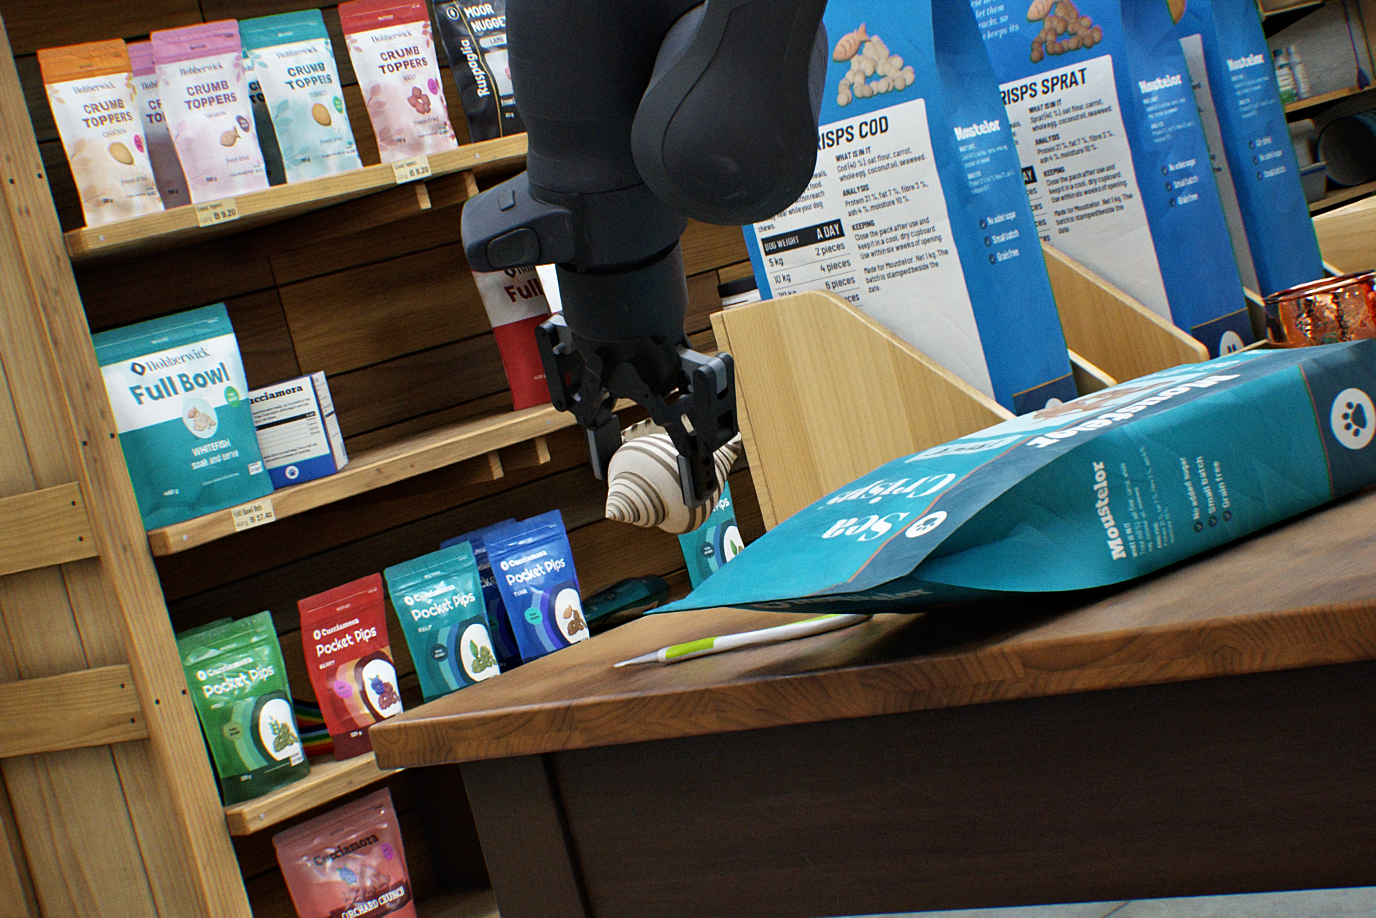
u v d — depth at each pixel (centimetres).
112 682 363.1
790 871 181.8
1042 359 211.0
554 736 185.7
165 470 367.7
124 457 361.5
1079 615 165.9
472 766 196.2
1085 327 229.1
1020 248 210.9
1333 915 362.4
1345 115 1157.5
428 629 394.5
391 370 443.3
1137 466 171.2
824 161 212.4
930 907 175.5
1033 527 168.8
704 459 187.4
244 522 368.9
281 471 385.0
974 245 207.3
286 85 389.9
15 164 356.2
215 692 369.4
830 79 212.0
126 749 371.3
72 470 365.7
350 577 432.2
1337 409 181.6
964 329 208.7
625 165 176.3
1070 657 159.9
